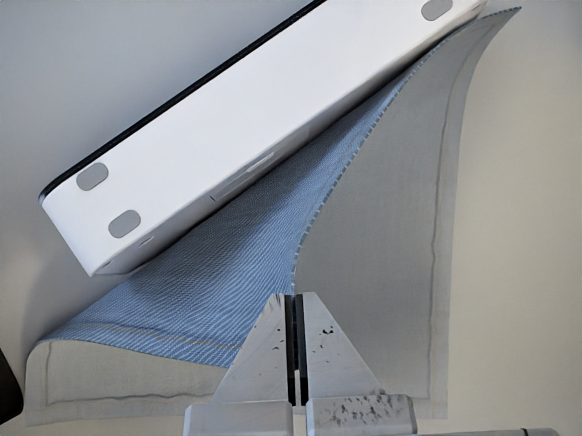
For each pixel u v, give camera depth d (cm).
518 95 36.3
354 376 20.2
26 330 35.5
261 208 29.9
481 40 33.4
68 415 35.0
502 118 36.2
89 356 35.0
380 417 18.7
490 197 36.0
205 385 35.3
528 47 36.4
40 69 36.3
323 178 26.8
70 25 36.4
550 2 36.6
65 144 36.1
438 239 35.7
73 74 36.3
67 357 34.7
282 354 21.0
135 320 30.0
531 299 35.7
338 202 35.7
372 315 35.5
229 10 36.5
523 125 36.2
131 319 30.1
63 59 36.3
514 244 35.9
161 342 28.6
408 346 35.4
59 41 36.4
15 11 36.4
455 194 35.8
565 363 35.5
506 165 36.1
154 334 29.0
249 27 36.4
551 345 35.6
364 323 35.5
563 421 35.4
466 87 35.4
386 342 35.4
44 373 34.4
